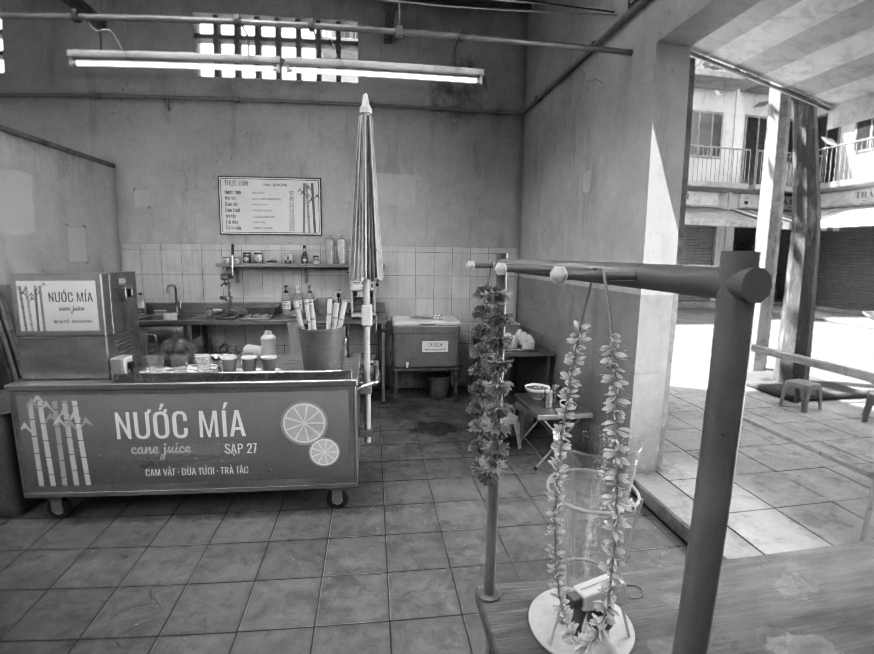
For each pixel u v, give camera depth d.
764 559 1.003
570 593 0.562
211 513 2.585
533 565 2.187
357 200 2.625
